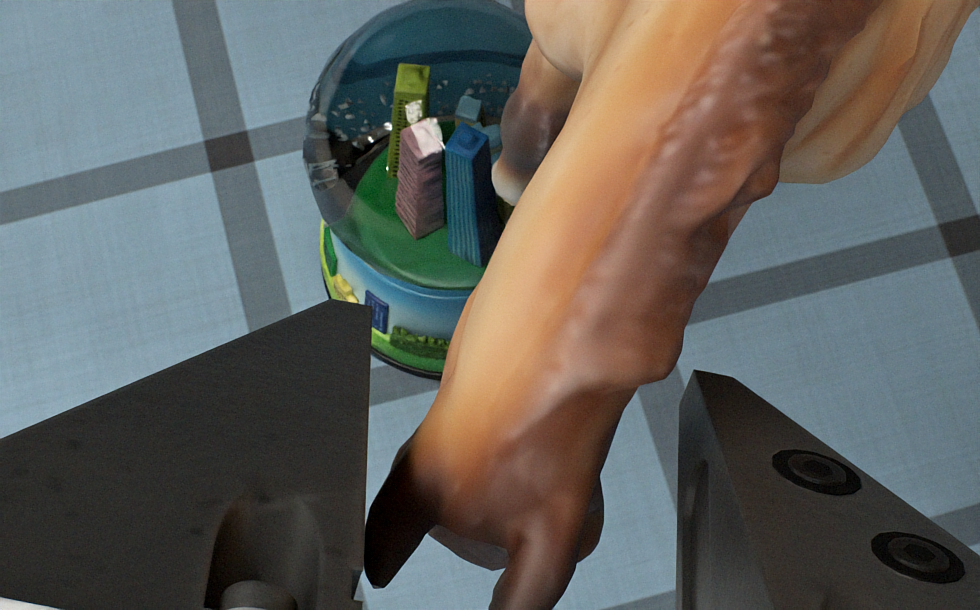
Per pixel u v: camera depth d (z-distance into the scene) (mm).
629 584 449
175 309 476
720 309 476
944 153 493
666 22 178
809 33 174
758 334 473
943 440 462
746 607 156
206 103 499
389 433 463
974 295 478
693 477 183
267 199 488
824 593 152
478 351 170
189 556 135
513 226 174
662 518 455
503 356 169
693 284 169
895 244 483
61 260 481
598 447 173
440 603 447
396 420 464
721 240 172
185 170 491
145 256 482
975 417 465
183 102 499
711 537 171
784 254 482
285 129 496
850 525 165
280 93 500
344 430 160
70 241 483
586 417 168
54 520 135
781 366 470
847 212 487
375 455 461
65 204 487
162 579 132
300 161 492
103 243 483
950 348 472
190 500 143
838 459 178
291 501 147
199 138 495
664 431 463
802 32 173
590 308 164
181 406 157
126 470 145
